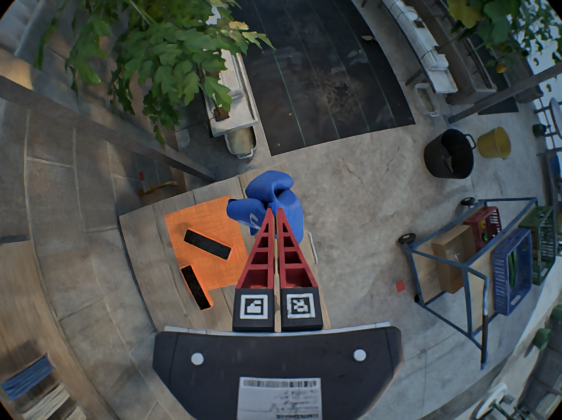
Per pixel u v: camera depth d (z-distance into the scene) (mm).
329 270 1529
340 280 1531
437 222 1548
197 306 663
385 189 1534
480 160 1558
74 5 362
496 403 1439
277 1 1496
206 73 1078
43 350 218
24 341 180
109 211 647
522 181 1581
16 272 223
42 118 354
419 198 1542
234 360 83
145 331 633
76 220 476
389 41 1527
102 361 387
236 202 261
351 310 1536
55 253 370
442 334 1563
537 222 695
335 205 1526
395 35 1528
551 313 1632
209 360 82
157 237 658
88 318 412
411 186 1539
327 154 1521
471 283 822
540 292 1619
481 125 1557
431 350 1563
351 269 1533
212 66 458
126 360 478
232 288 665
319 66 1511
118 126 465
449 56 1276
